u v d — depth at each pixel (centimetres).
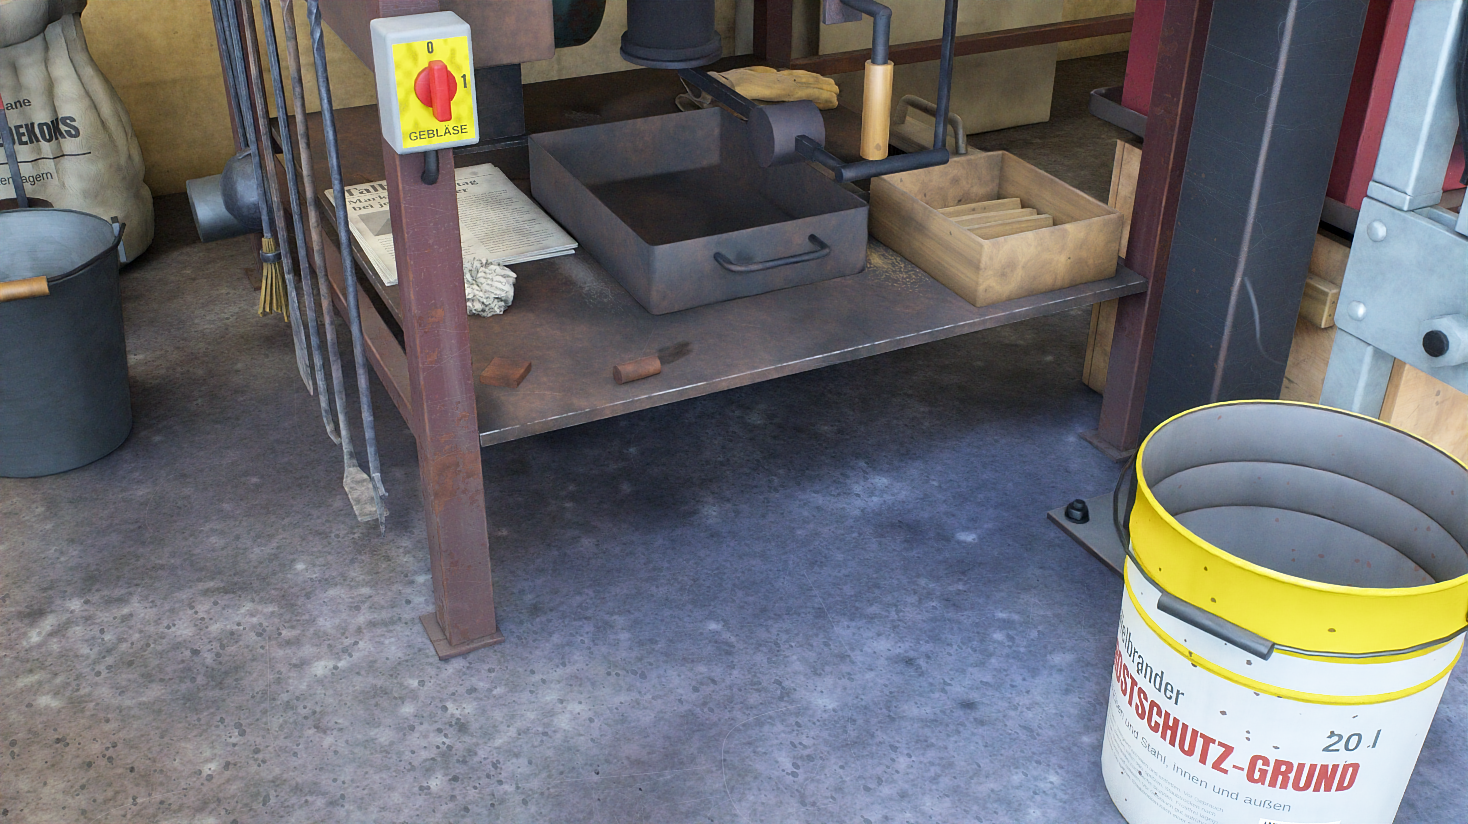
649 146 196.1
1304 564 134.9
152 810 129.4
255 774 133.5
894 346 157.9
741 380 150.4
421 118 116.5
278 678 145.0
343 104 262.9
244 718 139.9
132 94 245.8
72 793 131.1
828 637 151.6
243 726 139.0
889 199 175.7
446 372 133.8
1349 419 127.5
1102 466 181.5
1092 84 318.0
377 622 152.9
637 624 153.1
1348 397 138.4
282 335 209.6
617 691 143.9
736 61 245.7
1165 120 163.1
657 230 181.6
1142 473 118.3
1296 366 164.3
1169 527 113.4
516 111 207.9
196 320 213.4
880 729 139.7
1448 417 158.8
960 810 130.6
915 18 269.8
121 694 142.7
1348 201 151.6
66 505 171.1
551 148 189.7
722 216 185.8
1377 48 143.7
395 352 156.4
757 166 191.7
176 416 189.3
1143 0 171.6
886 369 202.9
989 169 185.8
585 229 174.5
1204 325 148.1
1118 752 128.5
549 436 186.1
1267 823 118.6
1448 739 139.4
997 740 138.6
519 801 130.9
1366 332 134.4
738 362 152.2
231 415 189.7
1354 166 149.3
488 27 125.0
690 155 199.6
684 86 233.4
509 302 161.3
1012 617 154.9
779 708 142.1
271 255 175.7
